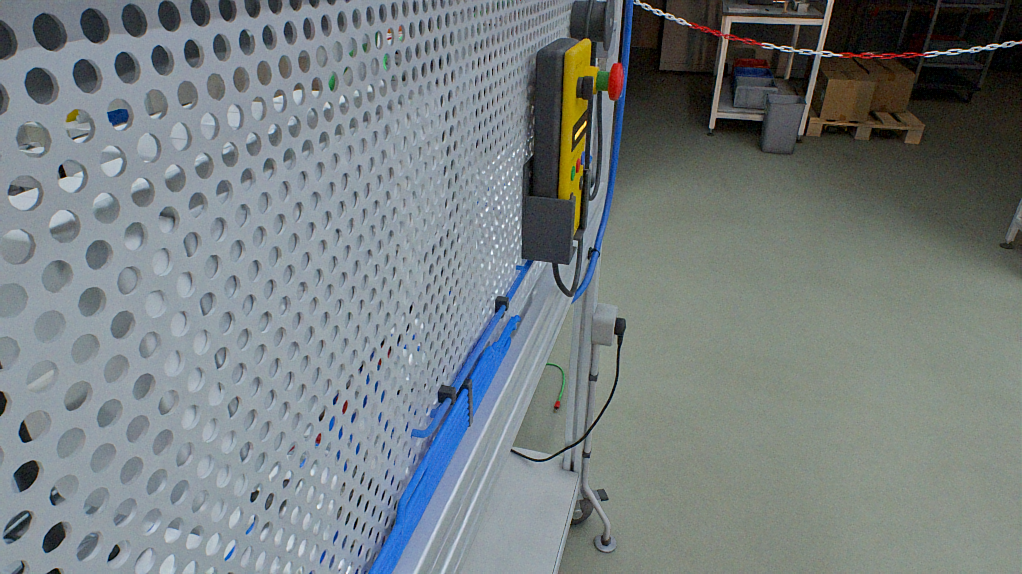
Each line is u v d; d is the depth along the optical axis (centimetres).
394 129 38.5
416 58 40.1
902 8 770.5
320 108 30.6
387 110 38.1
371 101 35.5
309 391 33.3
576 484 153.2
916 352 237.2
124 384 21.6
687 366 228.5
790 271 294.9
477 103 52.5
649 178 409.0
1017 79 714.7
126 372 21.7
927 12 766.7
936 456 189.2
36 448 18.9
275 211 28.4
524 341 71.9
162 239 22.4
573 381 143.1
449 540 52.3
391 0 35.9
